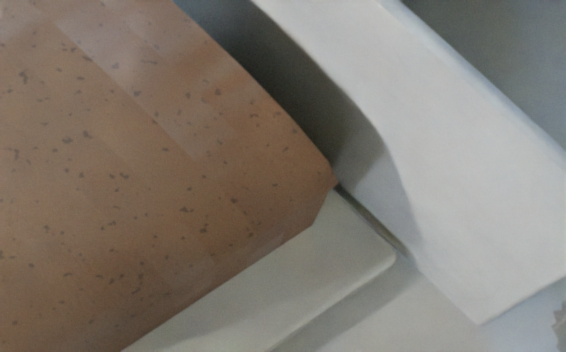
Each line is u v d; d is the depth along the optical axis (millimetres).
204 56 348
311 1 321
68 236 337
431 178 357
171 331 429
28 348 337
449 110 304
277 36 367
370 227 441
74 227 337
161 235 343
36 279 335
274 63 392
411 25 286
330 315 454
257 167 348
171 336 428
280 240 421
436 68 289
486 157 309
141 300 349
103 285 340
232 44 414
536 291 364
